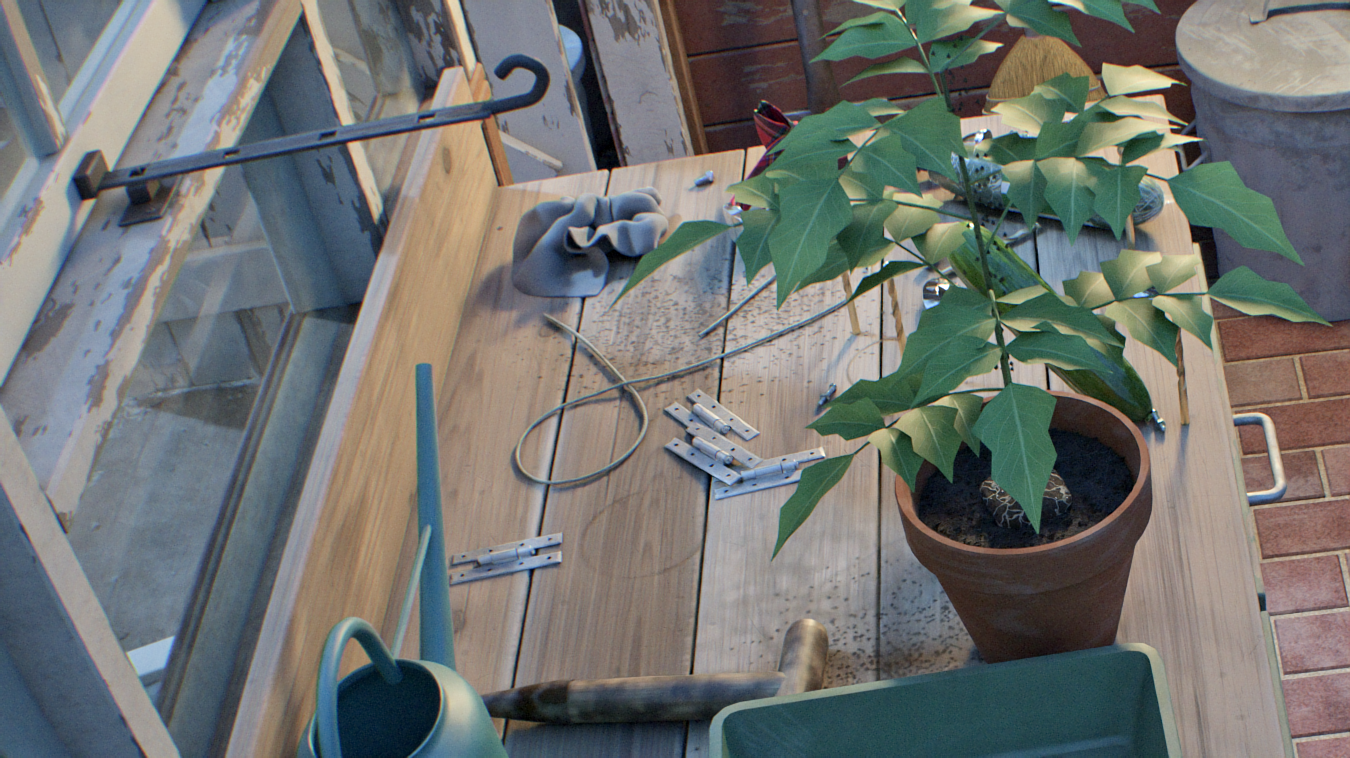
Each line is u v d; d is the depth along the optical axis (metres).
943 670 1.400
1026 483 1.080
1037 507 1.077
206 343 3.278
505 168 2.066
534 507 1.571
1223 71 2.871
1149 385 1.587
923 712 1.316
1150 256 1.265
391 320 1.577
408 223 1.641
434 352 1.678
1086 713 1.324
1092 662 1.307
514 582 1.513
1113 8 1.103
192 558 3.044
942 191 1.812
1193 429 1.545
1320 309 3.095
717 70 3.164
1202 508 1.483
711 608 1.468
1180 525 1.473
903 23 1.207
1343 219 2.976
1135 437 1.324
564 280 1.783
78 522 3.153
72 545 3.108
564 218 1.778
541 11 2.899
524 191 1.903
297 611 1.331
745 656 1.430
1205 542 1.458
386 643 1.482
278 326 3.261
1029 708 1.319
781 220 1.038
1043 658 1.308
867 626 1.437
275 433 1.597
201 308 3.204
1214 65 2.886
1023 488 1.080
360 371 1.501
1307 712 2.569
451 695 1.243
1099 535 1.269
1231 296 1.229
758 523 1.526
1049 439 1.080
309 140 1.267
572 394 1.667
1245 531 1.464
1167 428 1.549
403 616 1.293
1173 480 1.508
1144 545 1.463
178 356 3.294
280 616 1.316
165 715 1.383
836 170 1.172
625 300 1.752
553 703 1.383
